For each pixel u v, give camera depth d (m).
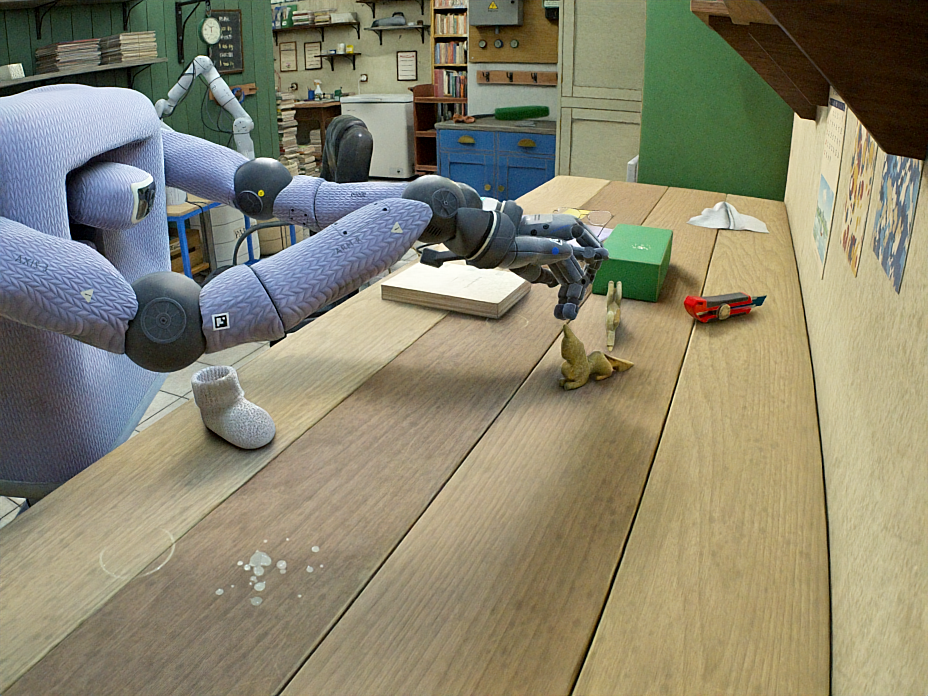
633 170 2.444
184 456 0.642
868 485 0.435
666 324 0.947
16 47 2.608
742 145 1.837
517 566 0.508
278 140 4.710
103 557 0.500
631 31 2.940
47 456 0.621
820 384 0.746
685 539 0.530
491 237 0.671
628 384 0.781
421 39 6.564
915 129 0.377
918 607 0.276
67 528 0.529
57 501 0.563
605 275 1.038
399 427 0.698
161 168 0.846
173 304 0.529
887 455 0.401
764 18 0.844
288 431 0.689
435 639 0.441
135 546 0.516
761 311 0.996
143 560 0.501
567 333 0.739
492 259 0.680
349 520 0.559
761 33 0.944
